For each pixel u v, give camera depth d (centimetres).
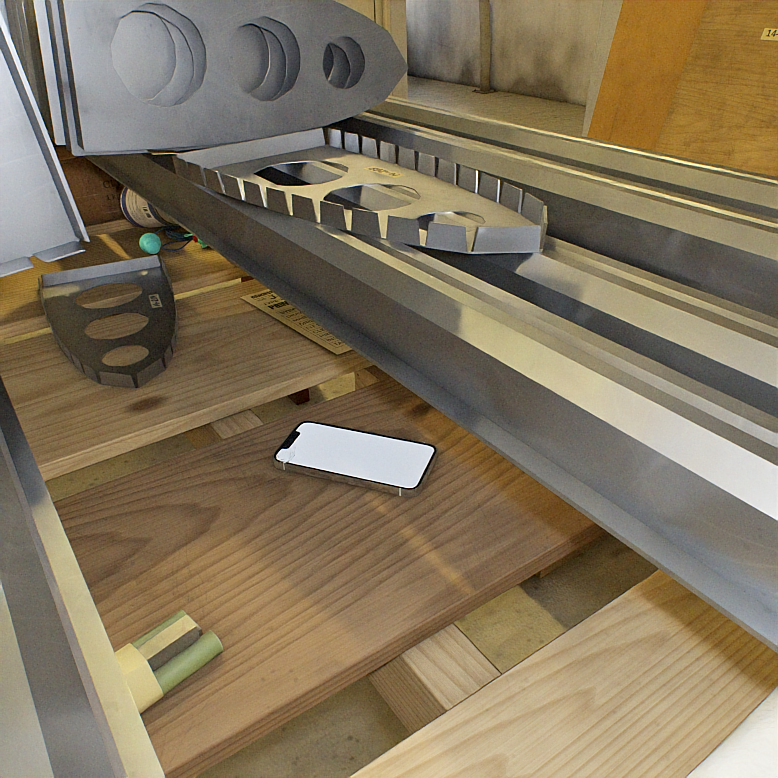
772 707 23.4
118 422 65.8
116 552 51.1
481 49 591.0
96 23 58.7
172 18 63.1
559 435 31.6
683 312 35.1
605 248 54.7
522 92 590.8
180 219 66.8
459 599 46.4
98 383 72.1
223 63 65.4
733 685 40.4
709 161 249.6
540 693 40.3
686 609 45.1
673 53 262.9
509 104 556.2
